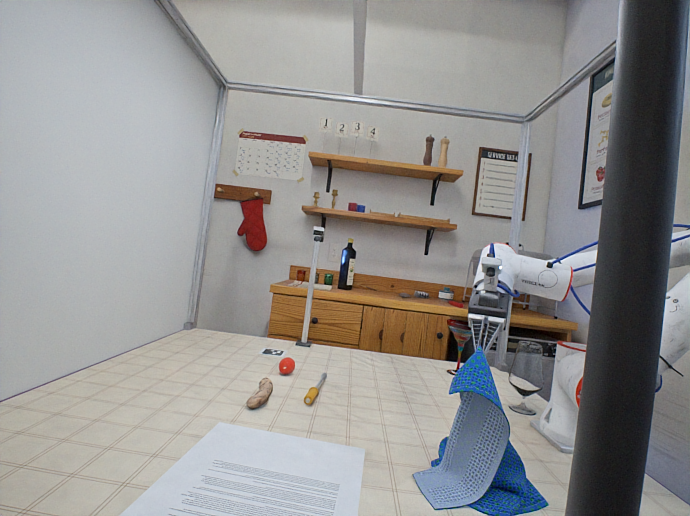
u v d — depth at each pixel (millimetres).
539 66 2292
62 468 517
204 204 1485
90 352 924
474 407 618
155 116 1080
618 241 103
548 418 856
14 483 471
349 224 2279
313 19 2316
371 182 2284
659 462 1251
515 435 836
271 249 2280
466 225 2270
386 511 521
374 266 2270
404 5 2312
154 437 637
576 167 2005
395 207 2278
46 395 733
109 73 866
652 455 1284
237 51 2316
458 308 1737
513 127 2283
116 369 930
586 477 102
